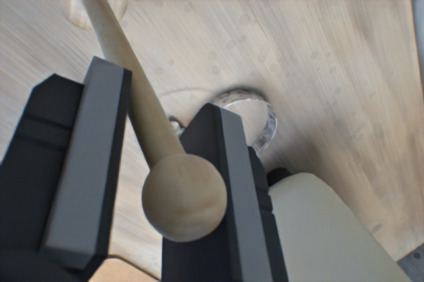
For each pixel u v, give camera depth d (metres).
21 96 0.143
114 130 0.052
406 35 0.206
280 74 0.188
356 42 0.195
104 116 0.053
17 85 0.140
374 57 0.207
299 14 0.169
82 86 0.060
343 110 0.227
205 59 0.165
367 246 0.177
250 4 0.156
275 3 0.161
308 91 0.204
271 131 0.203
